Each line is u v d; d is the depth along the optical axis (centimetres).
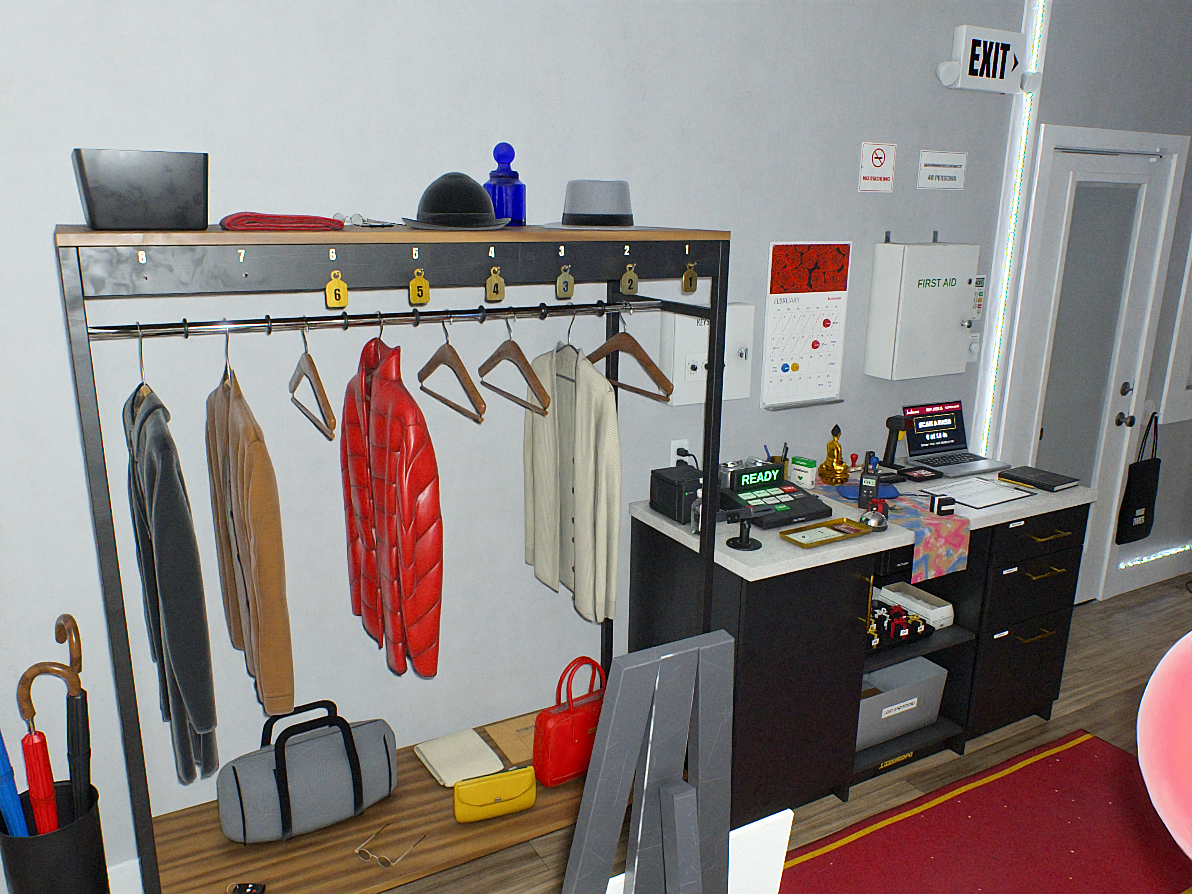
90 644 224.4
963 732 314.5
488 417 262.6
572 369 241.4
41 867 205.0
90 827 212.1
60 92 195.4
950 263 318.7
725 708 87.1
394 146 232.0
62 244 154.4
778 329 306.4
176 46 203.8
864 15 294.4
